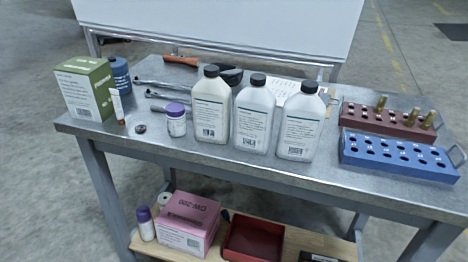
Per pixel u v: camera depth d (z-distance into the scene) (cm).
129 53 367.9
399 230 172.6
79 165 203.9
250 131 76.6
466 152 235.1
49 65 328.1
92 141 96.6
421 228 79.2
